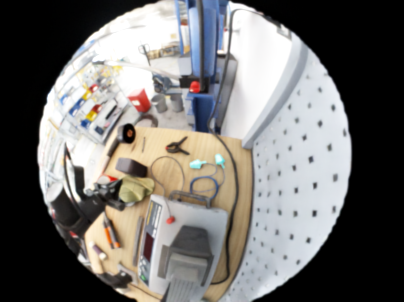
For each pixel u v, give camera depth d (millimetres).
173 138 378
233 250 200
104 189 156
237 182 284
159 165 332
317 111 59
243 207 257
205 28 116
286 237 76
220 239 165
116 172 326
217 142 360
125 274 118
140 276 122
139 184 262
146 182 286
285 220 97
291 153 122
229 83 782
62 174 1132
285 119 139
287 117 133
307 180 79
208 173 311
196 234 141
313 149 74
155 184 303
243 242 208
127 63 229
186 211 197
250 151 337
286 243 69
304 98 80
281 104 146
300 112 97
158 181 307
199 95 314
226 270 166
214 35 140
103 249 175
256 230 163
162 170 323
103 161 324
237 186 279
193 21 98
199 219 188
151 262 140
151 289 80
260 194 207
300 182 92
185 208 200
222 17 673
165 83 1815
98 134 1463
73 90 507
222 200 272
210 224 182
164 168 326
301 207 75
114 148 361
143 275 121
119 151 368
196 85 267
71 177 88
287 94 120
